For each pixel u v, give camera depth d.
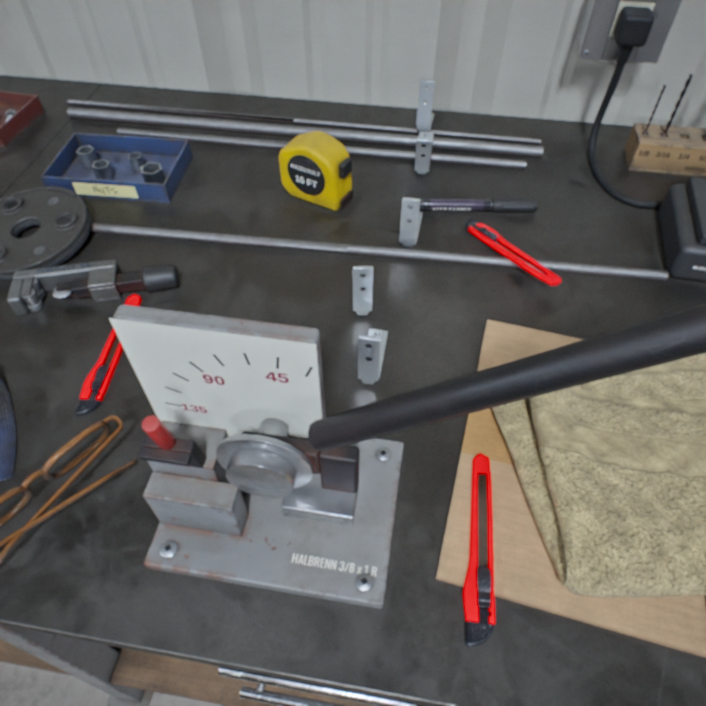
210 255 0.585
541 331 0.514
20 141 0.718
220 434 0.370
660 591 0.357
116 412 0.467
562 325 0.524
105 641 0.361
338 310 0.537
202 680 0.966
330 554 0.384
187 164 0.679
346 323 0.526
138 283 0.540
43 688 1.133
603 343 0.230
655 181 0.662
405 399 0.284
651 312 0.534
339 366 0.495
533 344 0.505
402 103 0.768
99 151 0.700
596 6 0.600
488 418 0.457
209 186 0.658
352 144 0.712
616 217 0.621
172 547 0.384
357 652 0.356
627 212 0.626
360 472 0.421
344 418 0.306
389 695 0.342
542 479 0.405
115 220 0.620
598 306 0.539
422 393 0.279
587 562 0.357
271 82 0.775
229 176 0.670
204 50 0.759
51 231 0.580
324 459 0.333
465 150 0.698
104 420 0.422
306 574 0.376
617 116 0.738
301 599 0.376
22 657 0.989
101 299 0.542
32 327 0.524
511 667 0.350
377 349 0.441
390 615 0.369
